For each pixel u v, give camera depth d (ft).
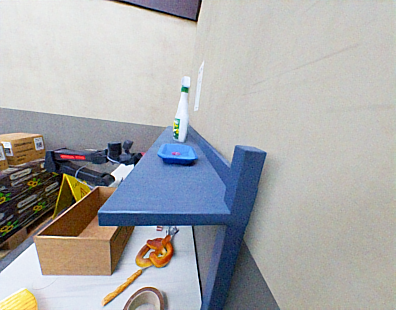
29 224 4.408
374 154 0.288
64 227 1.534
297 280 0.428
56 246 1.264
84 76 4.965
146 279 1.429
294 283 0.437
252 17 0.875
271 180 0.579
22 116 5.031
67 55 4.725
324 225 0.368
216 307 0.764
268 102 0.644
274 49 0.635
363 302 0.285
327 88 0.392
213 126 1.564
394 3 0.279
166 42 5.038
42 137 4.911
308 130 0.437
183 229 2.115
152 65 5.179
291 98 0.514
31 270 1.373
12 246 3.979
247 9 0.958
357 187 0.310
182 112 1.817
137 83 5.274
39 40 4.510
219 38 1.653
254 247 0.650
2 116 4.942
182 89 1.823
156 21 4.821
